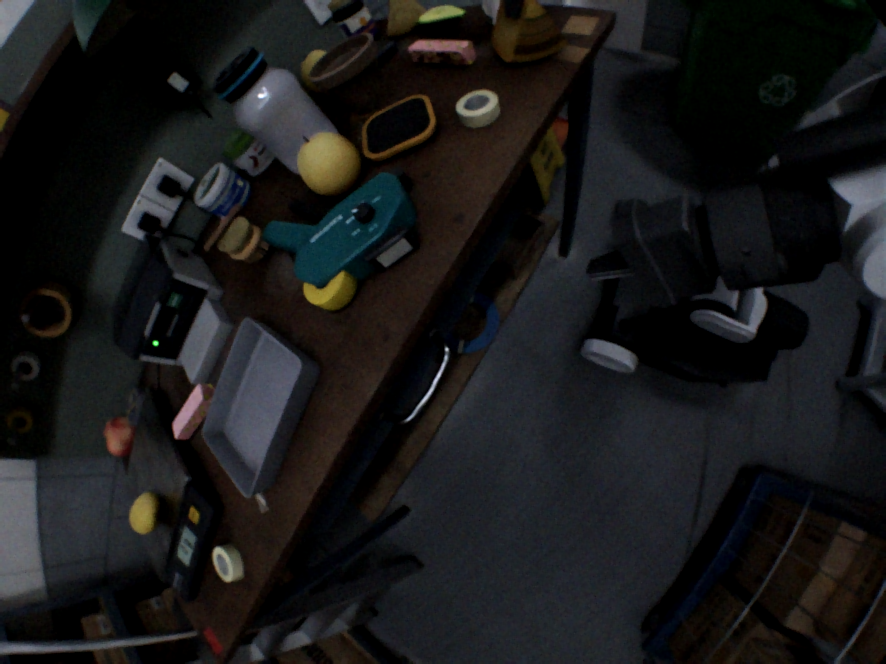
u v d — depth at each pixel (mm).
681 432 835
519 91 303
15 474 299
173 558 333
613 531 849
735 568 523
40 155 207
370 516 987
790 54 349
